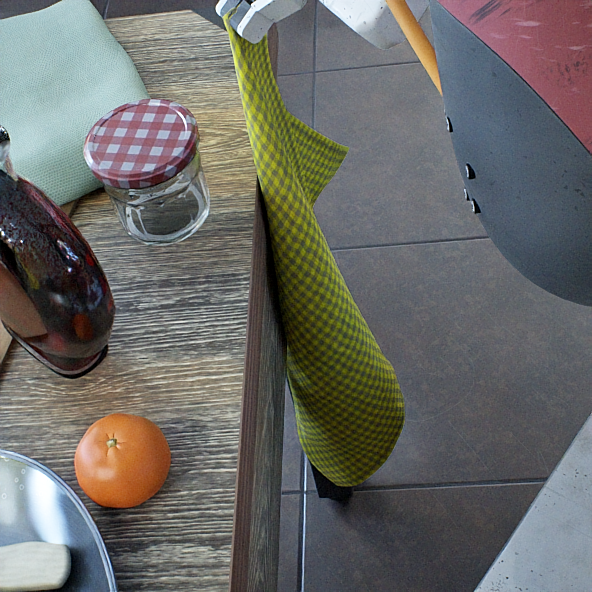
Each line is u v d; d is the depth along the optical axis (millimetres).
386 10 617
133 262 741
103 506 631
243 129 805
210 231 748
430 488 1417
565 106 367
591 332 1525
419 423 1477
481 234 1660
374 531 1392
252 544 687
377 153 1795
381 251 1668
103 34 868
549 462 1415
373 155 1793
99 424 622
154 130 713
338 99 1886
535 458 1421
